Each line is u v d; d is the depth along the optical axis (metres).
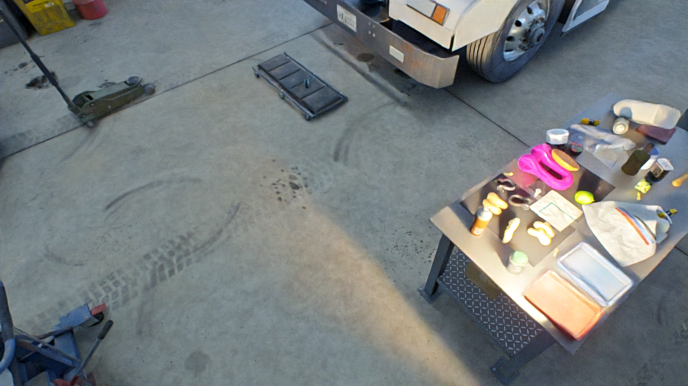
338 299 2.538
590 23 4.526
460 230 1.846
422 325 2.422
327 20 4.703
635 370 2.236
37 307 2.552
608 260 1.732
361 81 3.952
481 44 3.343
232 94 3.870
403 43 3.138
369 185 3.118
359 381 2.233
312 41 4.427
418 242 2.786
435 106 3.689
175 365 2.310
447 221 1.879
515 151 3.309
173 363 2.317
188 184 3.167
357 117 3.619
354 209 2.976
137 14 4.898
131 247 2.815
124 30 4.668
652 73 3.923
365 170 3.216
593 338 2.350
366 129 3.517
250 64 4.178
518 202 1.935
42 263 2.751
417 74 3.187
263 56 4.265
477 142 3.385
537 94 3.763
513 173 2.054
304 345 2.364
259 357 2.327
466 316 2.450
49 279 2.674
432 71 3.077
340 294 2.559
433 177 3.153
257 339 2.392
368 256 2.726
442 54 4.211
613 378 2.213
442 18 2.772
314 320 2.457
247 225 2.909
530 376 2.229
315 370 2.275
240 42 4.448
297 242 2.809
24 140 3.531
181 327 2.449
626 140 2.102
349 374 2.258
